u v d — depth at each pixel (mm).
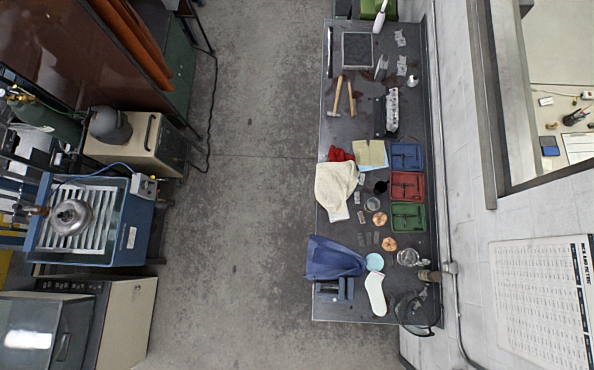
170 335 2779
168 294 2865
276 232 3000
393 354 2733
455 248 1800
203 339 2770
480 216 1555
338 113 2348
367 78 2420
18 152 2908
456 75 1888
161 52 2445
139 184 2276
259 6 3650
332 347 2749
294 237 2987
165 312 2827
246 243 2976
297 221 3025
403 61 2442
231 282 2888
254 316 2815
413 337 2414
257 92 3372
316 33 3555
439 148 2088
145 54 2031
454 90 1905
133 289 2454
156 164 2567
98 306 2092
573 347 984
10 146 2594
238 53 3494
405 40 2504
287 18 3607
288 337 2771
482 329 1493
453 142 1886
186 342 2764
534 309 1158
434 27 2235
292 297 2853
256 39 3538
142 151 2385
